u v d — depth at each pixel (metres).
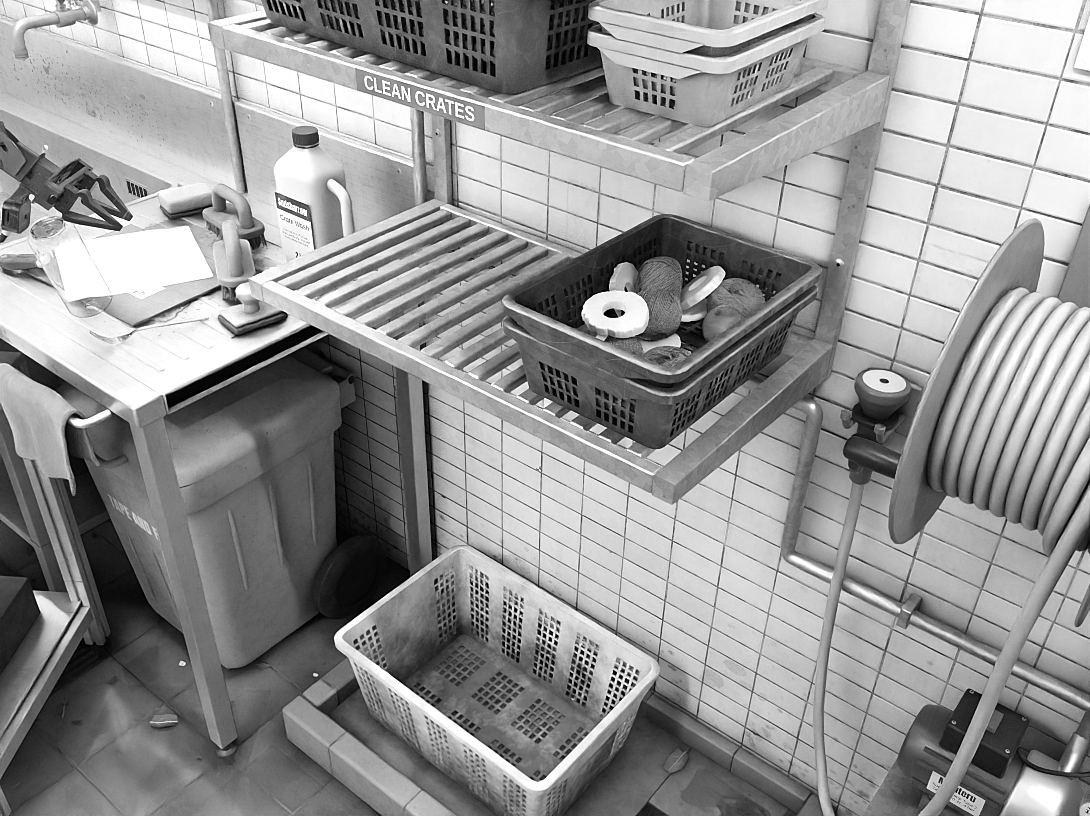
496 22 1.061
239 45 1.303
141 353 1.641
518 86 1.110
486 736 2.005
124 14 2.184
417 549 2.272
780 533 1.652
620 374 1.149
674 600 1.889
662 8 1.135
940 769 1.450
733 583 1.771
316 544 2.172
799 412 1.523
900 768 1.504
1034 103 1.135
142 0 2.120
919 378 1.373
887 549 1.531
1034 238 1.077
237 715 2.096
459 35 1.108
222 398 1.924
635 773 1.948
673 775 1.946
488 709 2.059
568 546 2.019
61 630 2.074
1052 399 0.966
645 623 1.972
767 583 1.719
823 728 1.658
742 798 1.908
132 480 1.865
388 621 2.019
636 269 1.404
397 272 1.574
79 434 1.614
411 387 2.028
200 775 1.978
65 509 2.024
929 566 1.496
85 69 2.341
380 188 1.869
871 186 1.297
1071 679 1.428
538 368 1.264
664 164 0.973
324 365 2.072
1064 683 1.407
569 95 1.118
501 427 1.988
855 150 1.272
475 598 2.161
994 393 0.992
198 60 2.088
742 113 1.084
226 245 1.748
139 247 1.929
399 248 1.631
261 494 1.962
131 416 1.526
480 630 2.186
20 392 1.603
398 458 2.268
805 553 1.637
